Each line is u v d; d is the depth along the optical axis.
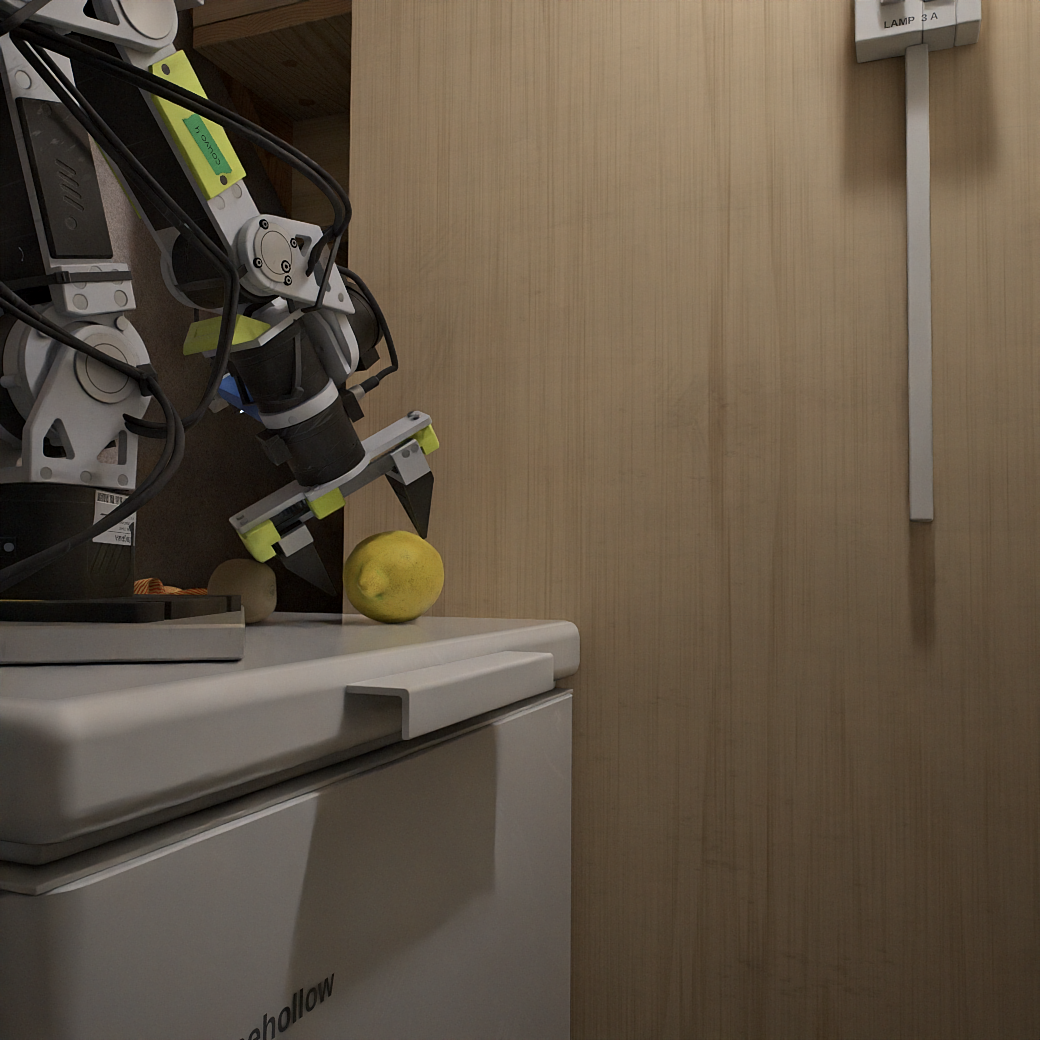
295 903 0.427
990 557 0.705
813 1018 0.736
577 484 0.823
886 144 0.744
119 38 0.522
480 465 0.856
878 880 0.723
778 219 0.771
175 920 0.357
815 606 0.748
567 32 0.844
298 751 0.425
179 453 0.467
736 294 0.781
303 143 1.393
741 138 0.785
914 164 0.720
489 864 0.627
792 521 0.757
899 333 0.734
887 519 0.732
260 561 0.682
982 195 0.718
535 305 0.844
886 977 0.718
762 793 0.756
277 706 0.409
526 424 0.842
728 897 0.762
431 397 0.877
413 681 0.474
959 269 0.721
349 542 0.901
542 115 0.849
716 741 0.771
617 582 0.806
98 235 0.517
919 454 0.710
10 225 0.504
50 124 0.494
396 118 0.903
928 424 0.708
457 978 0.581
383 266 0.901
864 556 0.737
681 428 0.792
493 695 0.540
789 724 0.751
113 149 0.515
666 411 0.797
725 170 0.788
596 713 0.808
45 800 0.303
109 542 0.514
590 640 0.812
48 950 0.308
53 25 0.495
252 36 1.174
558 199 0.840
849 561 0.740
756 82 0.782
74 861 0.331
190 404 1.238
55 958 0.310
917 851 0.714
